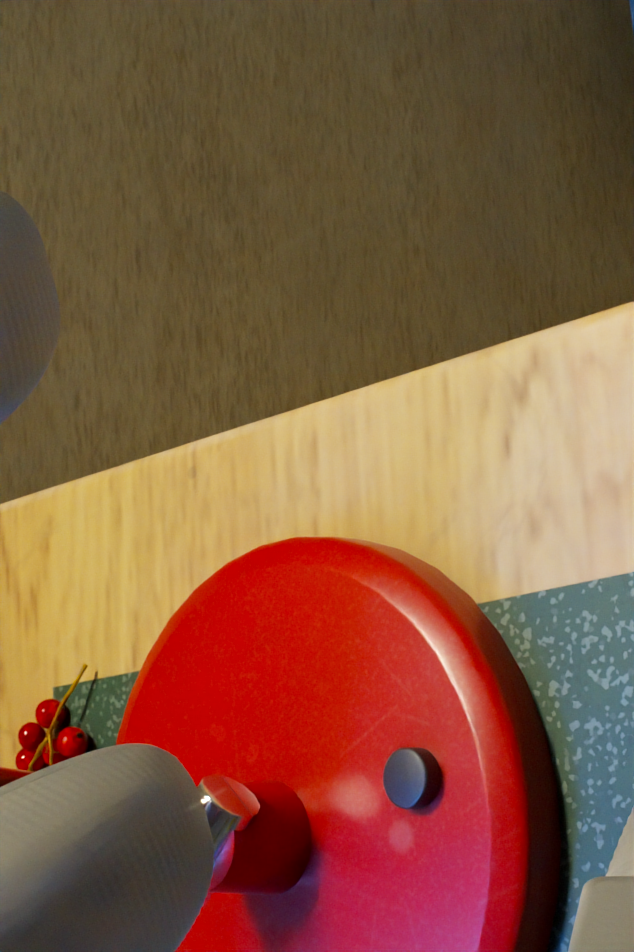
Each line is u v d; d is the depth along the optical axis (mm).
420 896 489
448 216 961
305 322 872
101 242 795
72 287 780
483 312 965
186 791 180
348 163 915
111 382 784
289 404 854
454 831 484
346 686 516
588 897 98
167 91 840
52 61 796
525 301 991
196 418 813
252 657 544
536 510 501
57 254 777
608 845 471
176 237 826
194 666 563
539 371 505
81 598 637
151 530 614
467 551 517
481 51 1010
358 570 521
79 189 793
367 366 896
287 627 536
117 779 175
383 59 950
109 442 777
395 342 913
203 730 555
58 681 641
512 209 1000
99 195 800
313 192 894
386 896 496
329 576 527
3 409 154
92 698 626
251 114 875
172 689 569
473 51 1005
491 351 519
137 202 814
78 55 807
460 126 983
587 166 1057
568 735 485
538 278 1003
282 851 510
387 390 545
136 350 797
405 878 493
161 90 838
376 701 508
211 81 861
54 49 798
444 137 972
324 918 510
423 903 488
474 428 520
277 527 572
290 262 873
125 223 807
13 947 161
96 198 798
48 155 784
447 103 980
